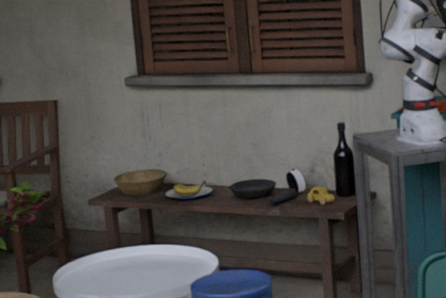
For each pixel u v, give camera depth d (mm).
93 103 5887
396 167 4026
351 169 5063
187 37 5553
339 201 5024
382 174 5201
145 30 5645
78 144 5991
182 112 5641
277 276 5560
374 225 5275
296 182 5175
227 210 5105
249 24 5364
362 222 4412
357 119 5201
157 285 3570
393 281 5281
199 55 5540
